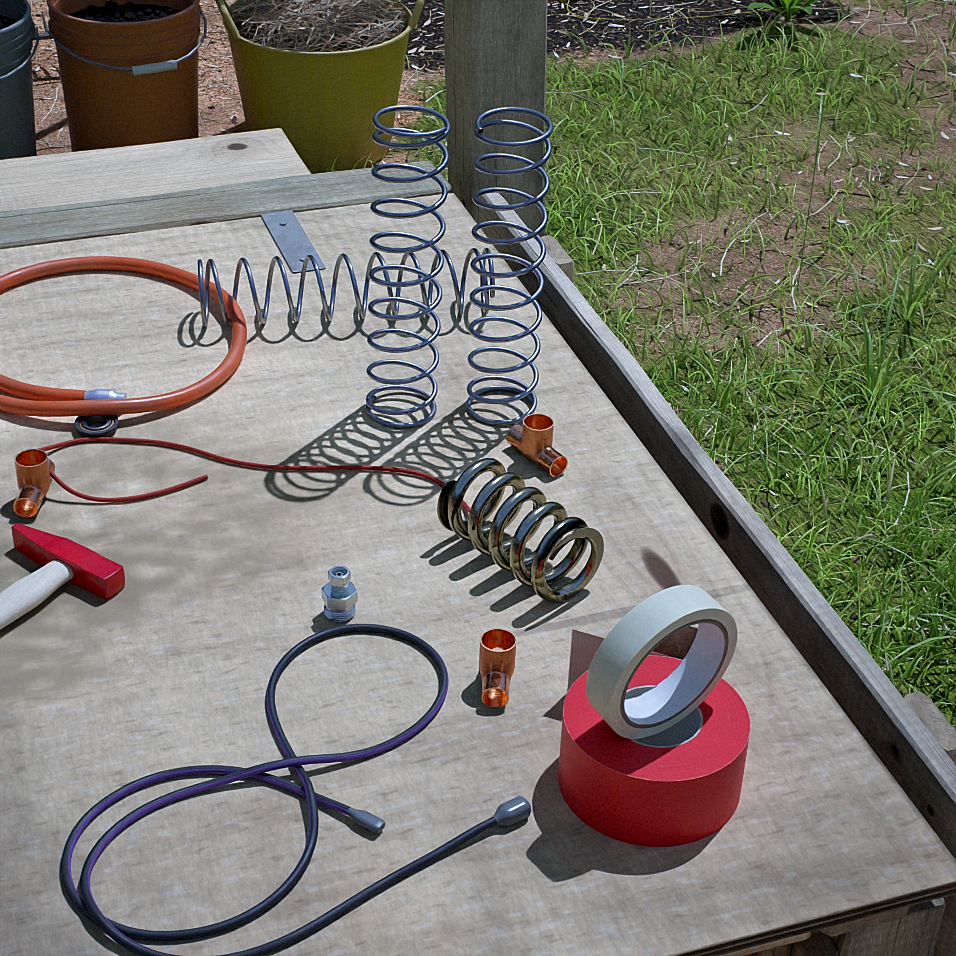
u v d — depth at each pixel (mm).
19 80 3713
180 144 2012
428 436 1495
